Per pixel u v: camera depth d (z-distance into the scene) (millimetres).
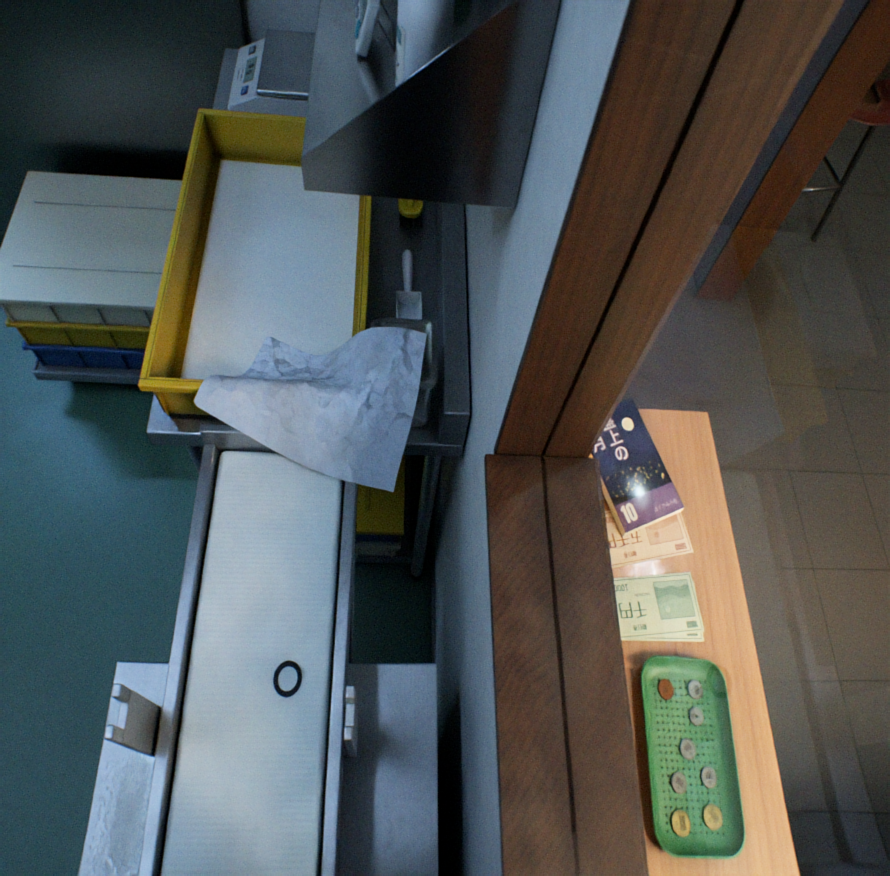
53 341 1786
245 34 1617
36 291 1635
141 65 1618
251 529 1010
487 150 675
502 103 632
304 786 872
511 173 699
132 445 1947
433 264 1323
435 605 1740
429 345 1088
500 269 835
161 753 858
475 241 1100
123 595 1765
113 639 1716
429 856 942
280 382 1051
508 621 717
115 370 1902
